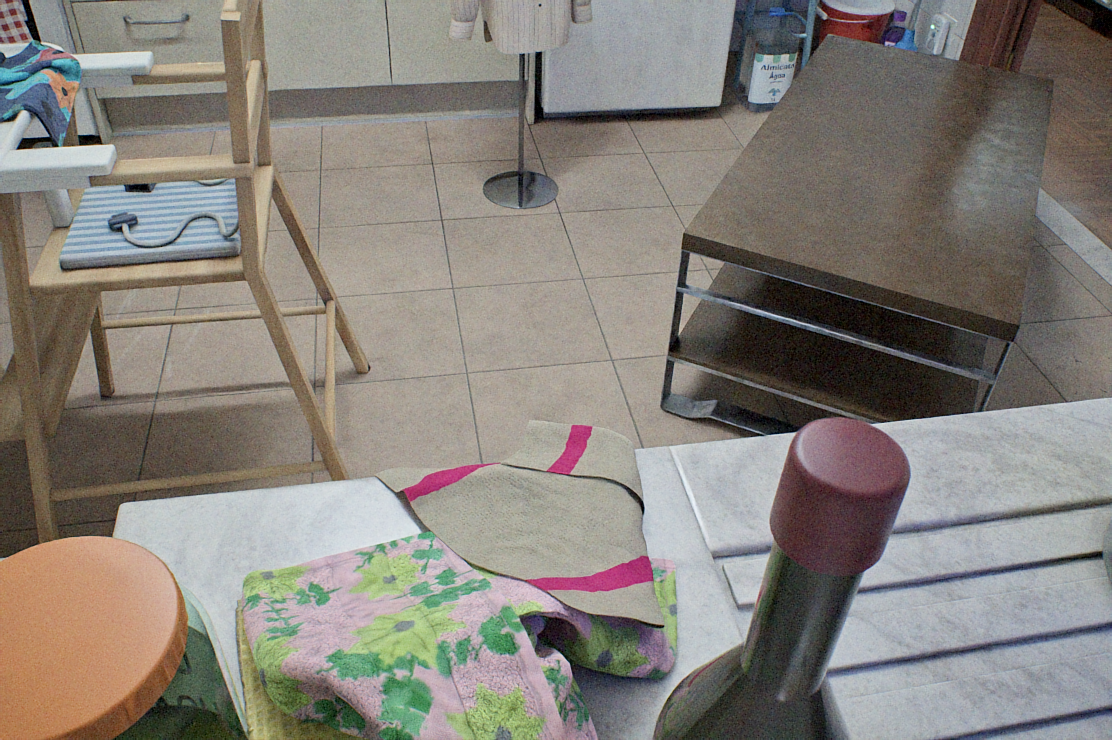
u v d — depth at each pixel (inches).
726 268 85.20
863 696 20.73
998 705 20.66
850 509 9.25
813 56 96.64
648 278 94.80
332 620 19.99
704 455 26.35
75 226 55.72
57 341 63.60
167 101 112.67
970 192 75.31
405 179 108.41
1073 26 161.29
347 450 74.32
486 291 91.86
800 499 9.57
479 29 111.91
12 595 12.92
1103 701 20.82
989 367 86.00
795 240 68.34
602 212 104.49
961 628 22.22
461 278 93.40
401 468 25.63
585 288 93.00
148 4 102.94
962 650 21.97
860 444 9.73
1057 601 22.94
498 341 85.86
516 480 24.75
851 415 71.34
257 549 23.11
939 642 21.89
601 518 23.21
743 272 84.81
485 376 81.99
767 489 25.44
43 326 64.79
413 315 88.36
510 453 74.85
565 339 86.51
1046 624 22.39
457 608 19.41
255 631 19.78
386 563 22.31
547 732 17.64
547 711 17.79
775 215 71.00
